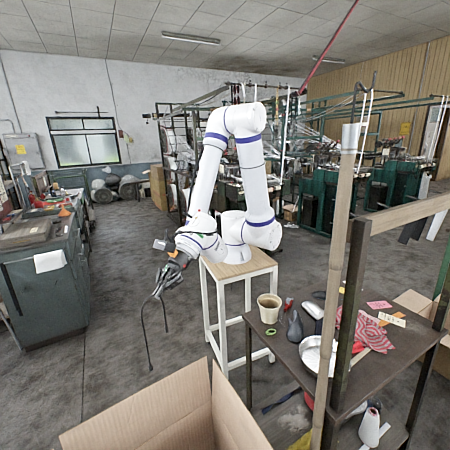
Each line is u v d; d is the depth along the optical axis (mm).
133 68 6218
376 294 1068
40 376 1623
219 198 2956
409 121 6286
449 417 1293
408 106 4545
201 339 1867
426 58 5739
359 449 989
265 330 896
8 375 1640
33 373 1647
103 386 1538
